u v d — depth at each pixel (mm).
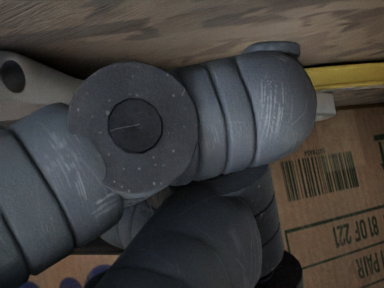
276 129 152
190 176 151
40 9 187
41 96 228
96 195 140
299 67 157
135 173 141
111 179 140
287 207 510
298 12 244
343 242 543
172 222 156
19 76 223
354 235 554
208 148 148
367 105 605
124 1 194
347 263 542
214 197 162
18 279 139
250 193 164
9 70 224
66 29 210
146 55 263
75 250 453
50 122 140
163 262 146
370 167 586
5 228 134
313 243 520
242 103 149
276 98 151
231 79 150
